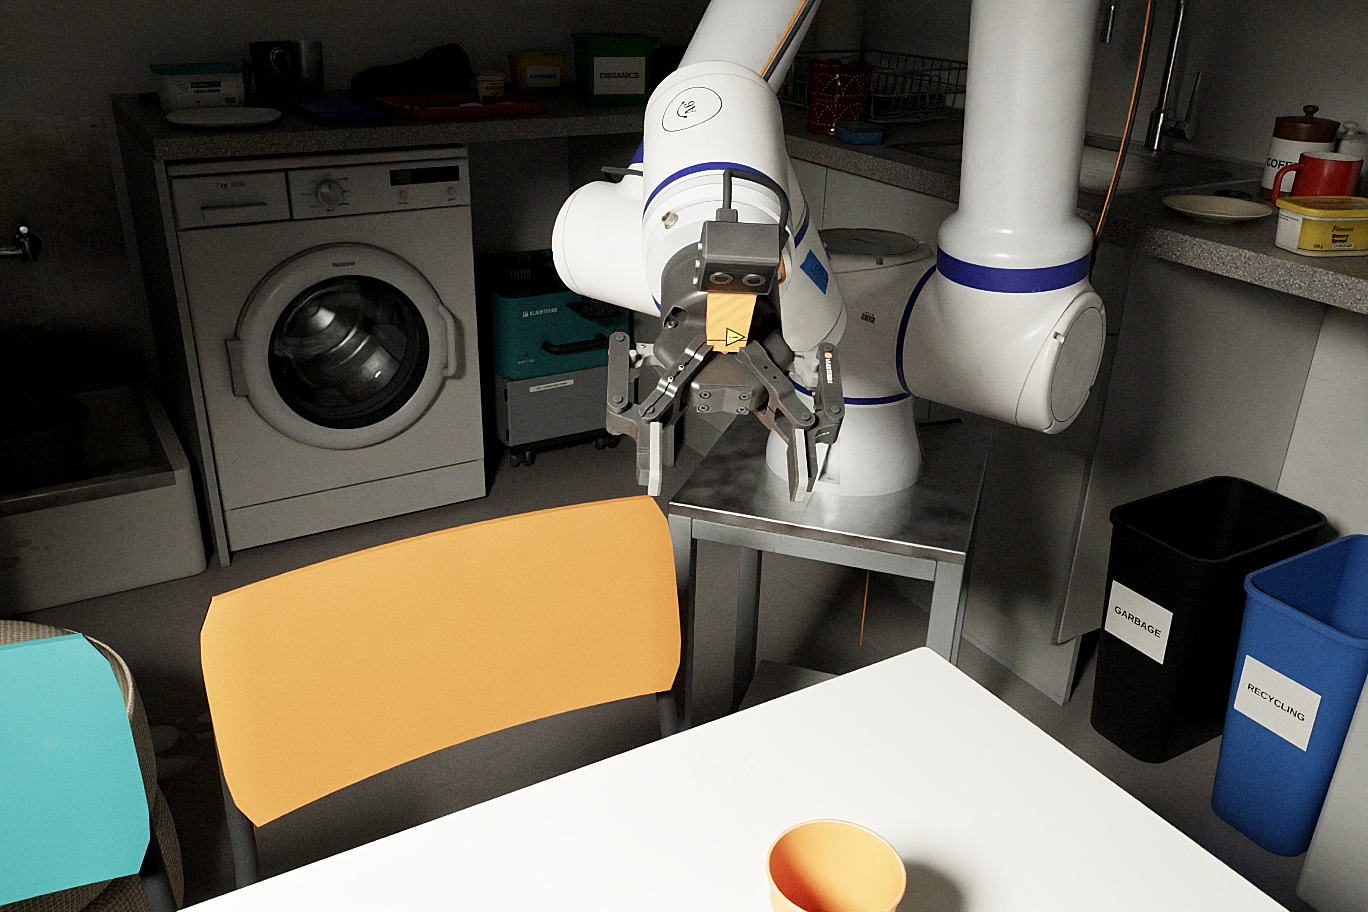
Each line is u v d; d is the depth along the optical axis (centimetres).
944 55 272.8
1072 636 201.5
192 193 216.7
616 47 255.2
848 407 133.1
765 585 244.8
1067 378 119.2
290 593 88.3
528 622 100.2
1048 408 117.5
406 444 260.1
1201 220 163.6
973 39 107.7
